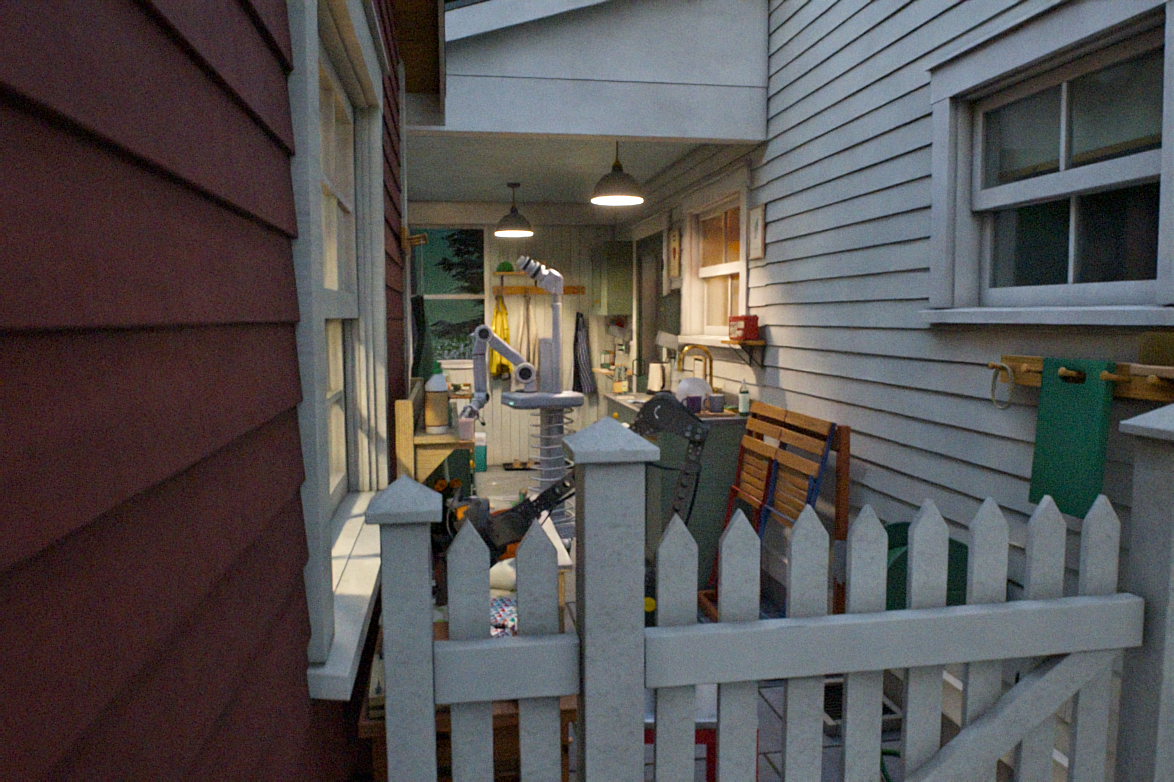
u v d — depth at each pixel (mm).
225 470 707
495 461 8031
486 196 7423
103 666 438
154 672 527
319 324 1086
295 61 1016
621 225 7710
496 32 3893
